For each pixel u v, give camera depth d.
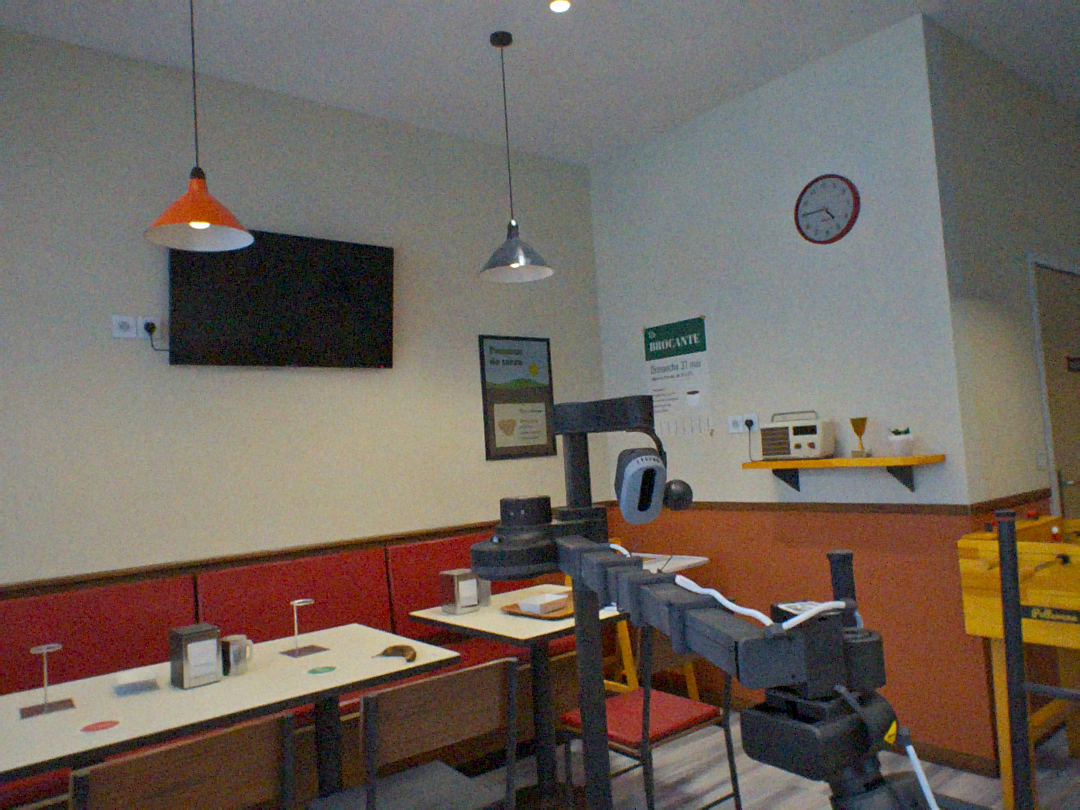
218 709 1.964
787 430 3.427
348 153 3.663
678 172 4.118
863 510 3.337
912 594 3.192
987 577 2.711
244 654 2.304
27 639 2.617
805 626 0.573
